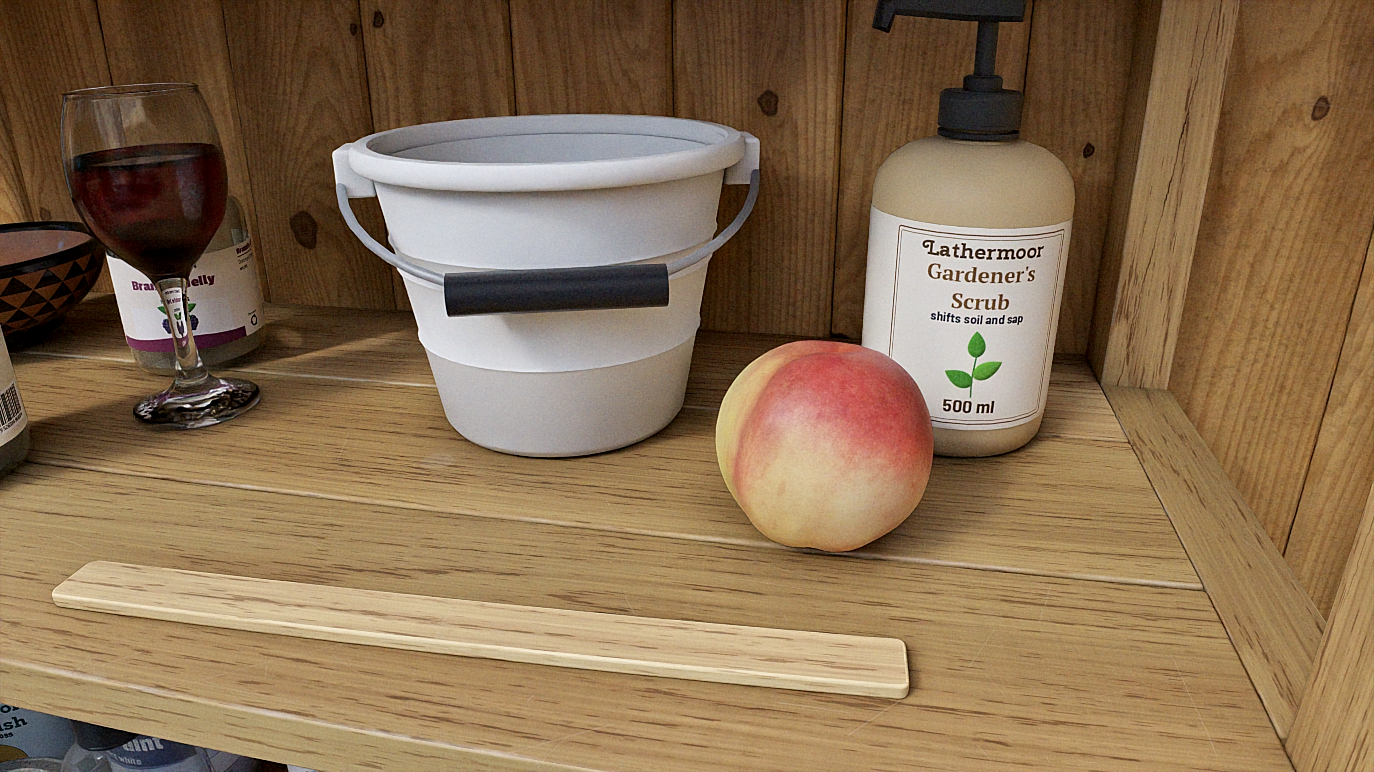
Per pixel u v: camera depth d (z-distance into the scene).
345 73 0.562
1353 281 0.490
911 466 0.312
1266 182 0.481
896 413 0.309
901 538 0.350
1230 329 0.514
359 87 0.563
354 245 0.606
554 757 0.248
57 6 0.583
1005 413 0.399
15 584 0.319
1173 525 0.358
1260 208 0.487
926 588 0.320
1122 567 0.330
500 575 0.328
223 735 0.270
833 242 0.544
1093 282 0.520
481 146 0.473
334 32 0.553
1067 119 0.490
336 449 0.421
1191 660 0.282
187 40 0.575
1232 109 0.471
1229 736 0.251
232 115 0.589
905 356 0.401
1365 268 0.489
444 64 0.547
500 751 0.250
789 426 0.305
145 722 0.276
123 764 0.640
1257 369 0.519
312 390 0.486
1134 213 0.456
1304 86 0.460
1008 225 0.366
